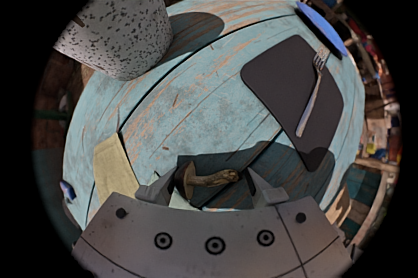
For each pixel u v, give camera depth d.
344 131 0.120
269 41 0.106
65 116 0.517
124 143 0.102
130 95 0.100
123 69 0.072
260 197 0.062
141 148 0.103
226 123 0.107
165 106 0.103
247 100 0.107
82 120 0.094
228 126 0.107
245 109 0.108
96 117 0.097
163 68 0.101
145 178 0.104
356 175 0.365
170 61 0.101
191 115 0.105
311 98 0.099
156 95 0.102
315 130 0.109
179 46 0.101
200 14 0.099
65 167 0.089
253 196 0.077
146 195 0.052
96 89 0.094
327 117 0.110
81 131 0.094
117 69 0.067
